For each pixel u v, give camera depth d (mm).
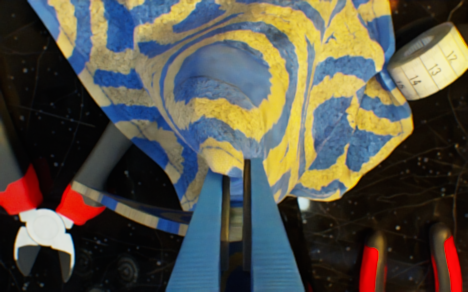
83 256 333
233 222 166
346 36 278
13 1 295
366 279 321
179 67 206
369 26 289
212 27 234
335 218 325
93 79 287
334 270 334
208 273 137
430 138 312
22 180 301
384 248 317
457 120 309
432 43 270
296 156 247
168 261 333
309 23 231
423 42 286
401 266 333
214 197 158
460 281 324
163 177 319
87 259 333
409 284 336
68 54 288
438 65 266
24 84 306
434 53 265
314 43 231
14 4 295
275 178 211
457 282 321
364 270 322
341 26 279
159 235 329
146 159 317
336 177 293
